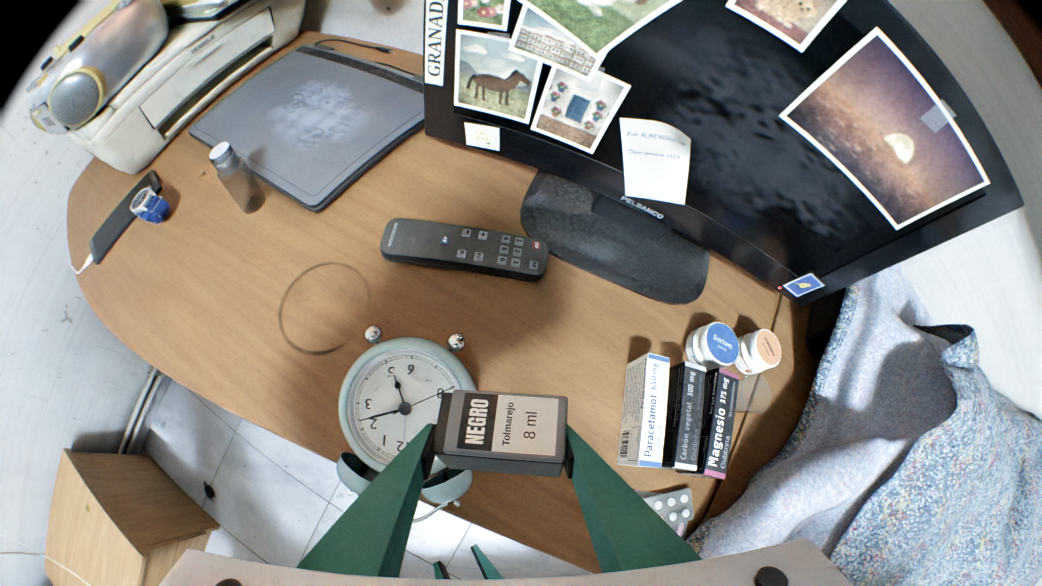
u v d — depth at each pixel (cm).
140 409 72.2
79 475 40.0
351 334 31.7
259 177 28.8
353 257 32.4
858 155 17.2
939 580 31.3
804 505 30.0
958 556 28.5
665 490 37.1
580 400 36.1
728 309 42.2
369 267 32.7
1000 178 9.3
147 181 24.4
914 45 6.6
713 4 11.7
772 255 33.0
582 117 24.7
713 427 33.5
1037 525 24.6
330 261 31.8
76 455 42.9
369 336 26.0
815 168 20.6
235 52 23.5
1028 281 18.8
